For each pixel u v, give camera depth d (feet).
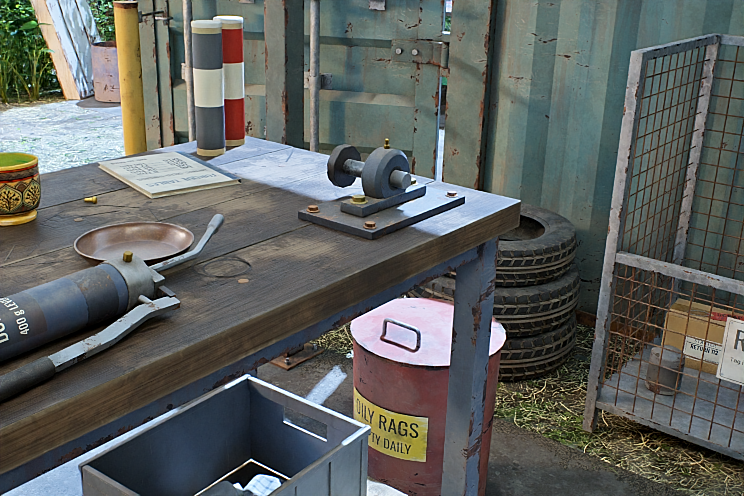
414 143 10.765
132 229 3.831
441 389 5.882
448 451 5.066
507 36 9.654
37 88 20.865
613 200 7.026
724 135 8.509
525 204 9.393
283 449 5.669
